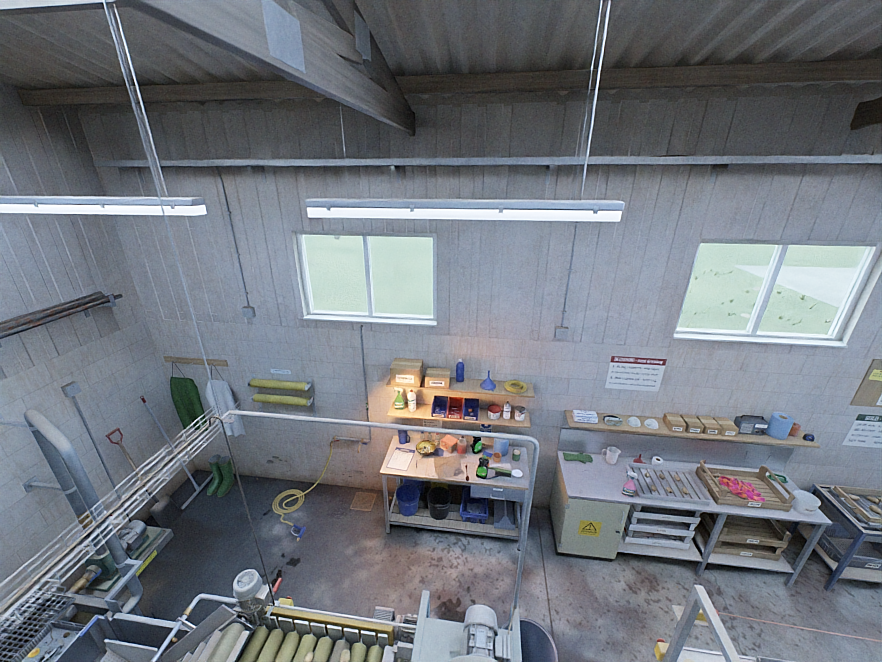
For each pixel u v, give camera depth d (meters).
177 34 2.233
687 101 2.734
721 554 3.695
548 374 3.762
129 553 3.722
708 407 3.660
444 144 3.071
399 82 2.567
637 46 2.194
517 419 3.817
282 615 2.352
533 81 2.458
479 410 3.993
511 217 1.809
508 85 2.486
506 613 3.409
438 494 4.233
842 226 2.908
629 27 1.983
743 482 3.613
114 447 3.906
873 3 1.750
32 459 3.191
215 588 3.619
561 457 3.987
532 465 1.645
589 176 3.015
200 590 3.602
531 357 3.715
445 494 4.203
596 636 3.239
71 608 3.096
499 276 3.446
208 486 4.791
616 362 3.607
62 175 3.304
